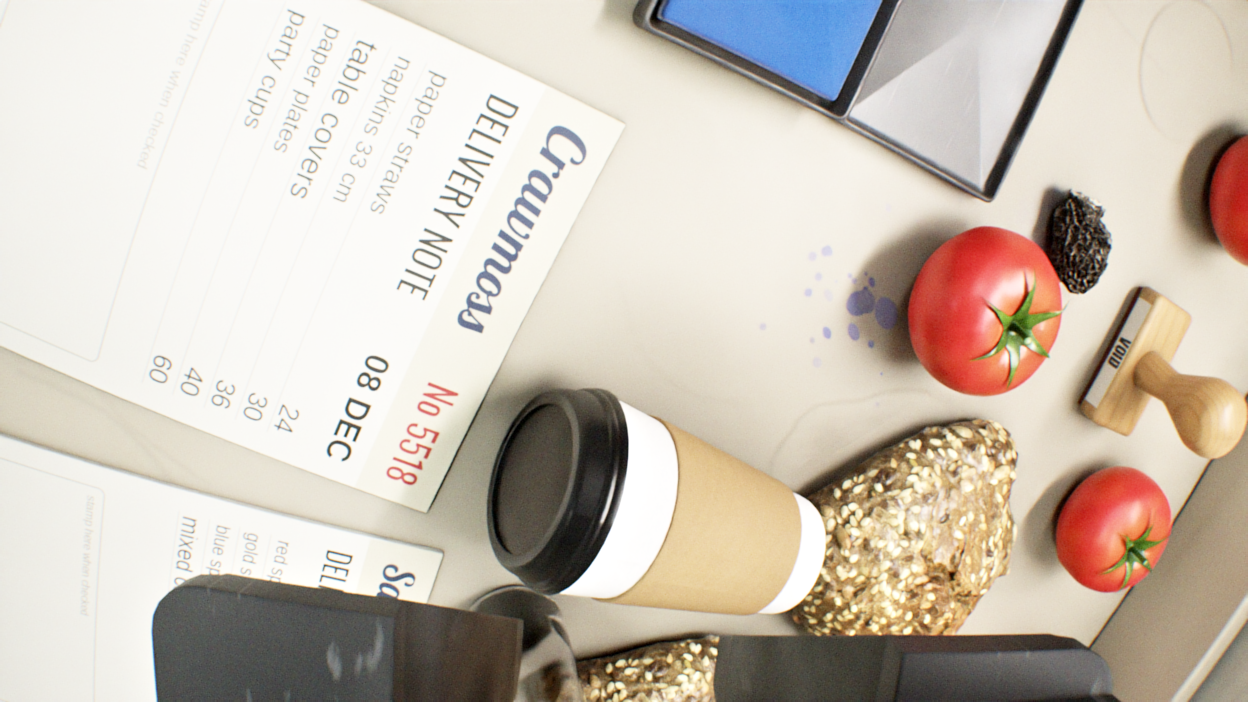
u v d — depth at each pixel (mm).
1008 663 93
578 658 369
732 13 262
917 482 334
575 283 302
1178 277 357
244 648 93
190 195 261
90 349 272
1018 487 384
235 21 243
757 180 300
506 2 261
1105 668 94
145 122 248
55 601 307
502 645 145
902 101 295
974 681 93
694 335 319
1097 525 357
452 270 289
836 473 357
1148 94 317
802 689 122
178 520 304
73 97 239
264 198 266
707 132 290
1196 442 307
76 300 264
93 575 306
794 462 350
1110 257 344
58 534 296
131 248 262
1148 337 344
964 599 350
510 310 298
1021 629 427
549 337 308
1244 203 306
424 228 281
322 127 262
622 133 285
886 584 336
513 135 275
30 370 272
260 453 304
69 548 299
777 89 272
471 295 293
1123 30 303
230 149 258
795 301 322
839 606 343
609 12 268
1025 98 303
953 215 321
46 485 287
